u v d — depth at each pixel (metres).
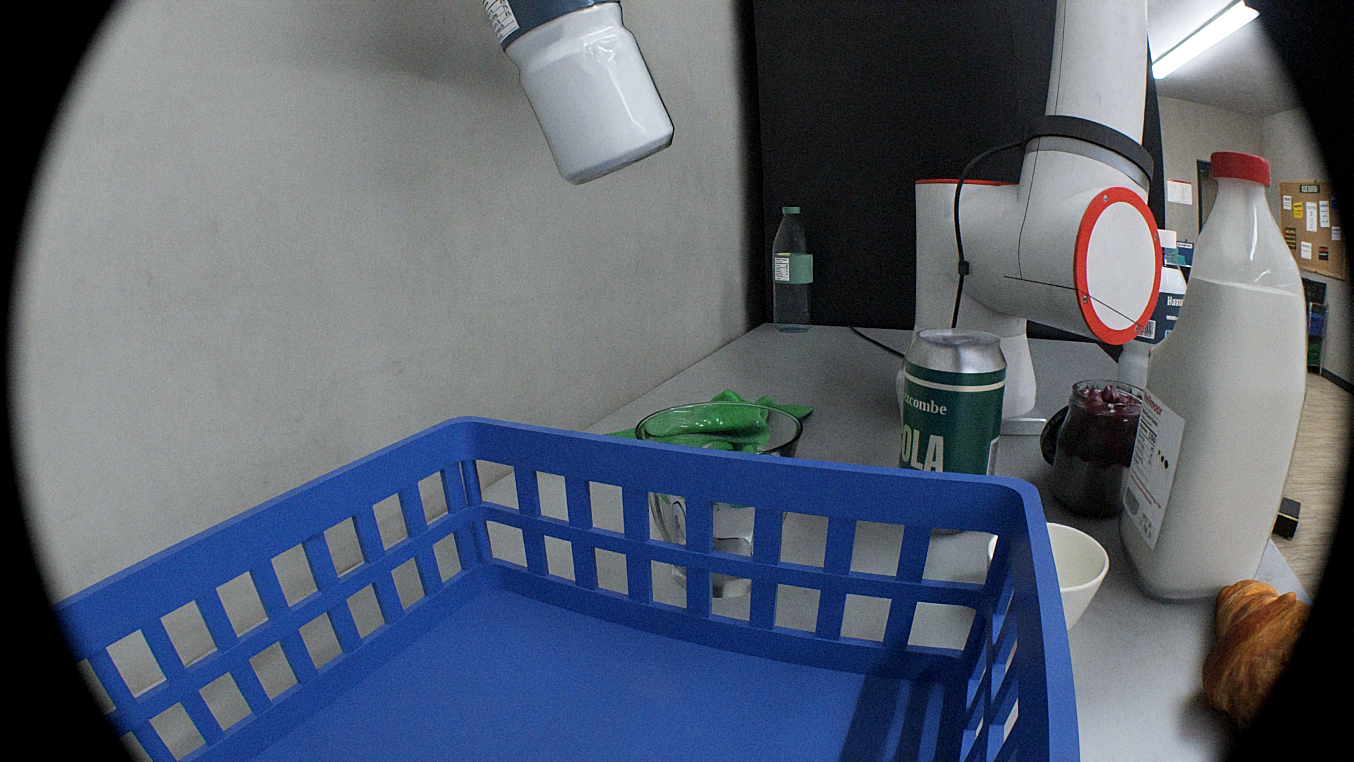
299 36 0.306
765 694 0.232
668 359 0.886
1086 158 0.352
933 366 0.334
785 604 0.304
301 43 0.310
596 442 0.271
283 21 0.290
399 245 0.429
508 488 0.457
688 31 0.871
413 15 0.397
